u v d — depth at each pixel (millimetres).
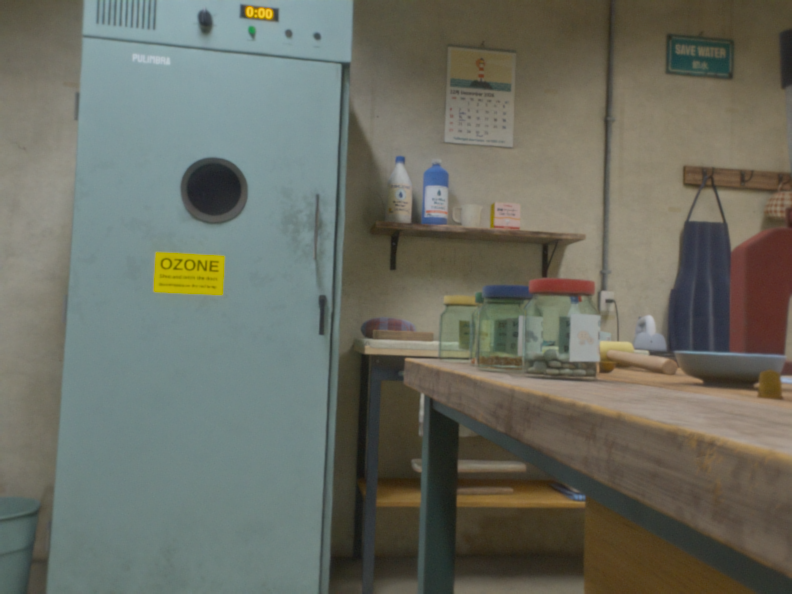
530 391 527
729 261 2996
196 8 2078
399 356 2365
